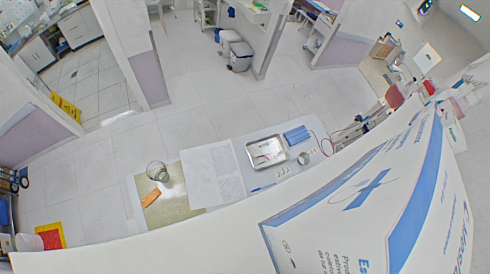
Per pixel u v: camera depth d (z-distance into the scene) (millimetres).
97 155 1813
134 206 817
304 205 118
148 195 822
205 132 1894
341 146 1762
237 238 136
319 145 922
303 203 126
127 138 1881
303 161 888
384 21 1068
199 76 2185
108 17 830
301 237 71
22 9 1174
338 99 2094
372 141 166
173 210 811
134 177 868
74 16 1889
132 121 1958
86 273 120
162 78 1606
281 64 2299
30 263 113
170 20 2761
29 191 1633
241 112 1982
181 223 141
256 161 893
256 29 1681
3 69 595
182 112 1987
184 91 2096
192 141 1858
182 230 139
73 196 1641
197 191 842
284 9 1142
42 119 1324
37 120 1292
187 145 1843
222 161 894
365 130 1018
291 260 88
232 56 2038
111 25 897
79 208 1596
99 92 2143
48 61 2361
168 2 2800
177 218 797
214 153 911
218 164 889
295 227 81
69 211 1577
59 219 1536
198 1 2181
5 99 820
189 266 128
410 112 195
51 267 117
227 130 1900
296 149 915
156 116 1974
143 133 1900
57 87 2258
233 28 2148
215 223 141
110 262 127
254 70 2120
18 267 105
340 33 1483
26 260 113
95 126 1948
